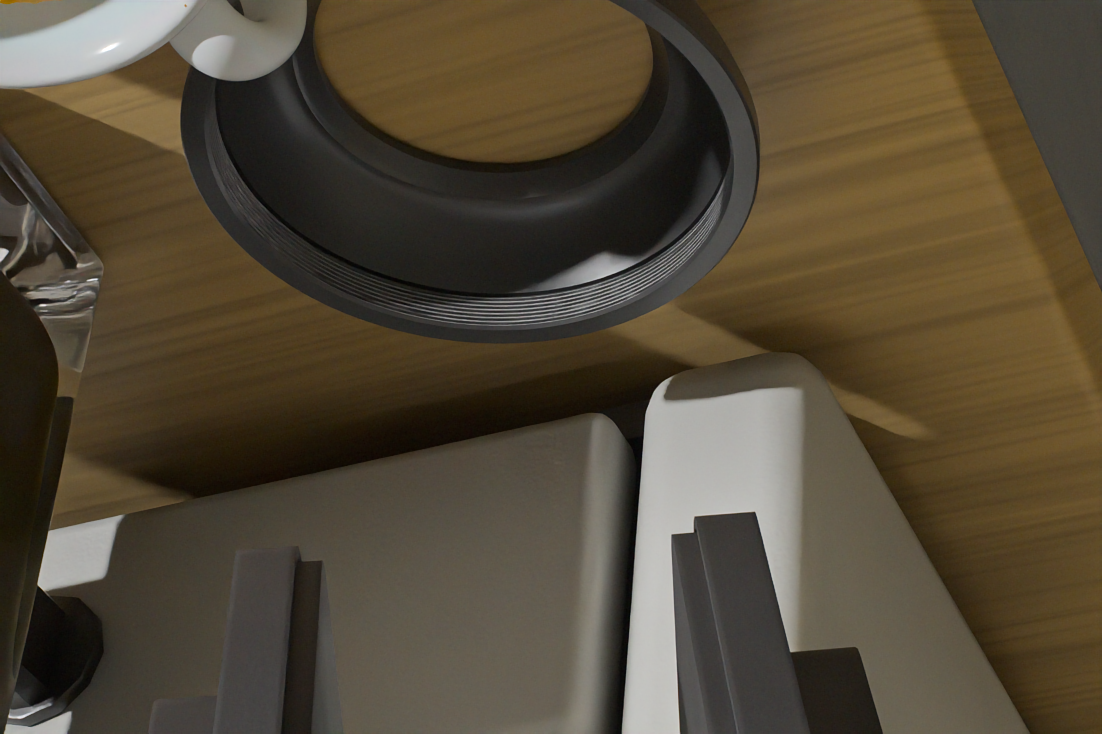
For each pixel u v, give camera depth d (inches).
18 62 12.42
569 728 14.80
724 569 8.26
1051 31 17.75
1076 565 18.15
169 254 16.37
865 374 16.73
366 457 17.84
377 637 15.78
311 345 16.95
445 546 15.99
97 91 15.29
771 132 15.11
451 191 15.43
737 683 7.65
